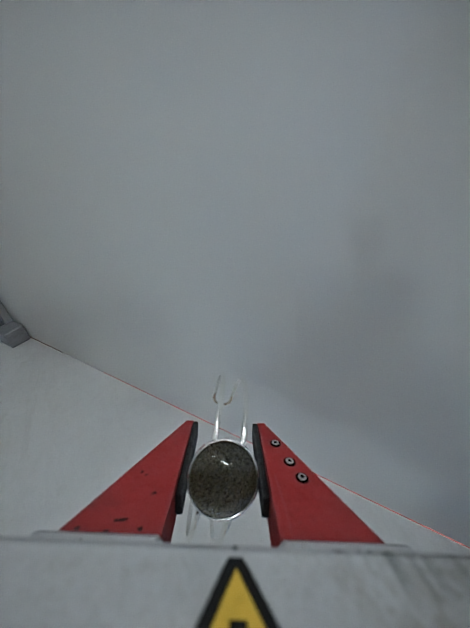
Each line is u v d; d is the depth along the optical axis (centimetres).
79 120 18.3
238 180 15.5
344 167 12.7
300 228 15.3
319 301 17.4
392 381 18.2
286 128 13.0
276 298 18.9
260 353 22.9
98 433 33.9
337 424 23.4
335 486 28.8
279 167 14.1
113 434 33.8
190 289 22.6
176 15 12.5
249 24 11.5
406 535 25.1
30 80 18.3
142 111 15.9
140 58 14.3
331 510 5.8
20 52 17.5
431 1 9.0
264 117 13.1
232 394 12.6
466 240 12.1
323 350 19.5
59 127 19.5
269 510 6.4
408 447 21.0
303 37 10.9
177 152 16.3
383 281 14.8
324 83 11.4
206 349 26.3
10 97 20.0
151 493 6.1
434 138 10.8
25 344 49.2
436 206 11.9
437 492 22.3
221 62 12.7
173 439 8.2
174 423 35.2
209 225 18.1
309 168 13.4
